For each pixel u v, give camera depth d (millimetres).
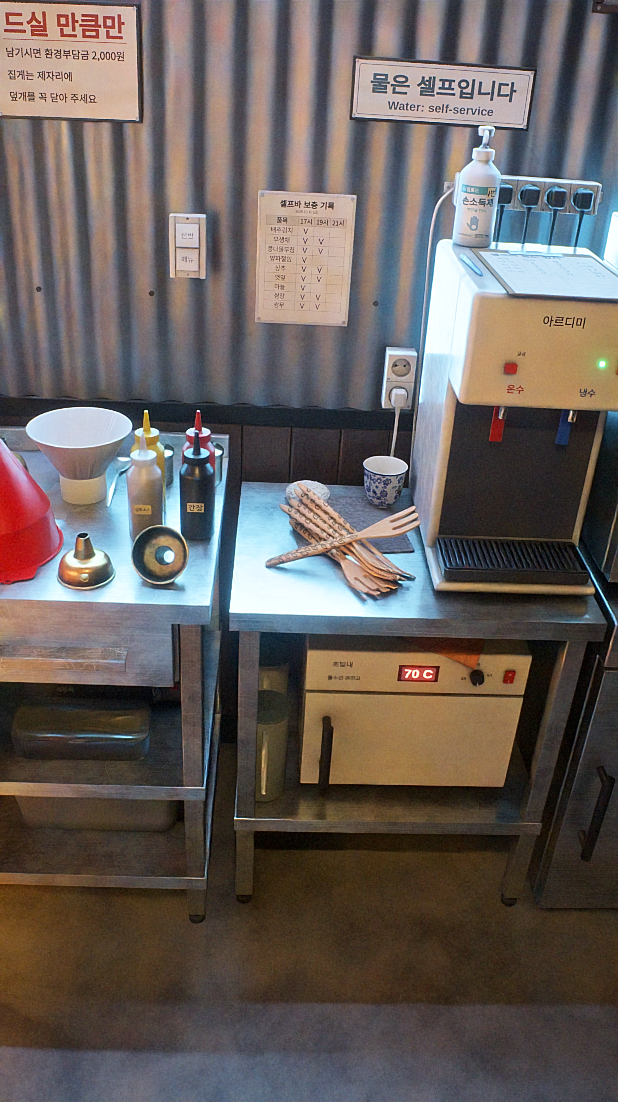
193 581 1573
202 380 1957
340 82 1667
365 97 1665
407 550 1797
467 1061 1726
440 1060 1725
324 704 1822
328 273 1831
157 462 1711
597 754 1776
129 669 1586
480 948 1948
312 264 1821
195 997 1813
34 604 1504
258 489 2000
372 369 1942
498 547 1756
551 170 1749
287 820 1884
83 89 1645
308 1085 1670
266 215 1771
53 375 1934
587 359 1462
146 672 1591
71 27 1593
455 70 1645
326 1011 1803
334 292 1851
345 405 1996
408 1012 1810
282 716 1819
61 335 1901
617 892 1988
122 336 1894
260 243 1798
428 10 1610
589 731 1745
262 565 1727
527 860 1968
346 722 1847
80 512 1763
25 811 1939
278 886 2064
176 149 1719
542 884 1984
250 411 1982
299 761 1961
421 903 2044
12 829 1969
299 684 2090
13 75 1629
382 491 1902
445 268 1646
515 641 1818
